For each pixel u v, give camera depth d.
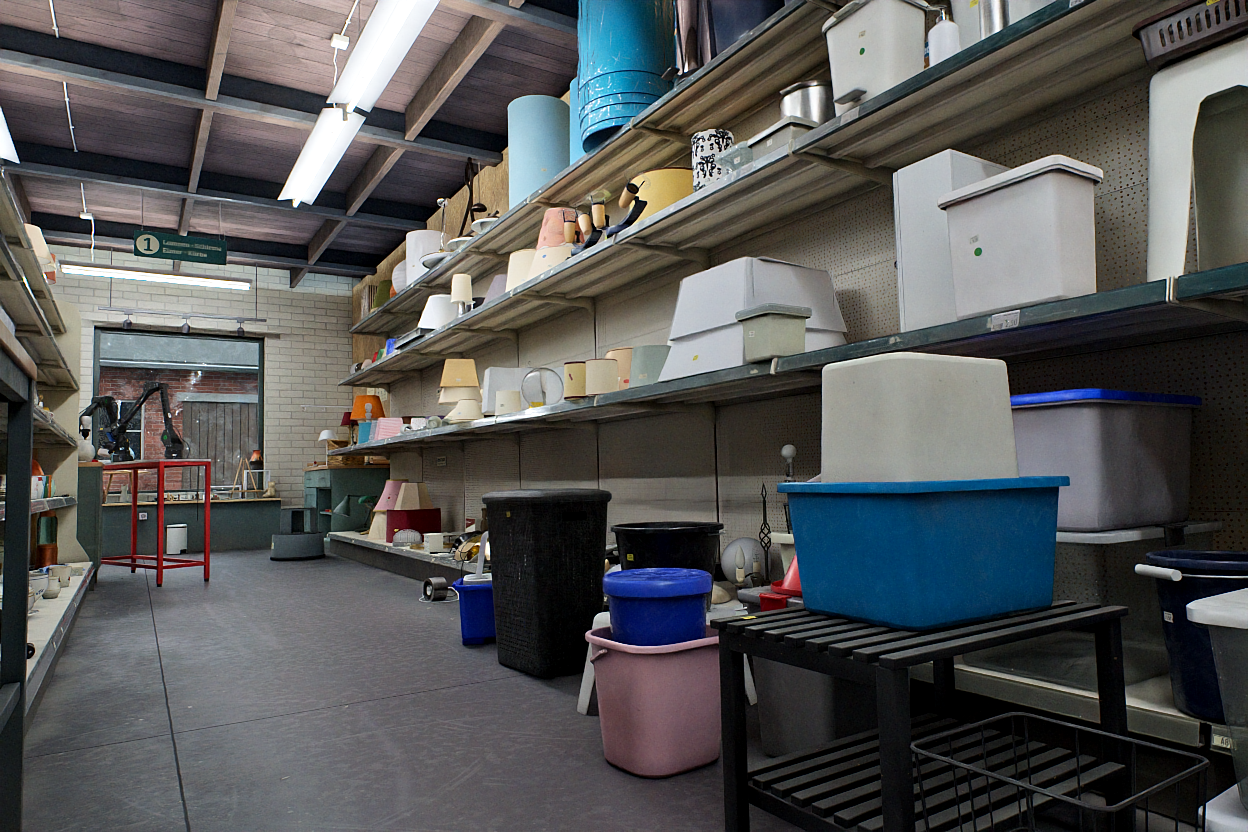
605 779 1.627
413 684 2.434
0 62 4.135
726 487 3.284
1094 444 1.520
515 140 4.289
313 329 9.135
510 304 4.366
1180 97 1.519
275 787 1.629
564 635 2.490
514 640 2.584
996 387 1.332
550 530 2.466
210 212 7.079
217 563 6.505
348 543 6.625
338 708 2.194
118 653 3.011
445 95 4.626
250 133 5.519
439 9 4.129
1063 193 1.552
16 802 1.406
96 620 3.793
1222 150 1.739
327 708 2.196
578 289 4.031
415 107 5.023
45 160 5.617
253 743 1.913
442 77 4.584
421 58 4.601
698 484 3.446
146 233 5.948
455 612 3.757
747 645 1.245
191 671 2.683
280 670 2.664
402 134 5.200
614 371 3.080
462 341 5.445
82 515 4.905
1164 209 1.528
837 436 1.321
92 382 7.995
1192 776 1.351
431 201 6.945
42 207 6.848
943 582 1.179
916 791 1.205
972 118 2.145
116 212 7.018
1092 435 1.519
